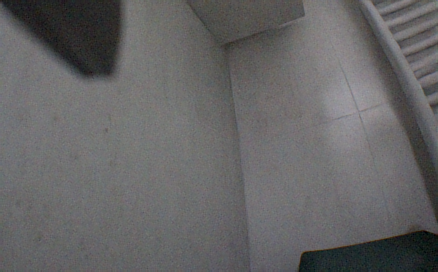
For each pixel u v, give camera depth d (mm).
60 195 143
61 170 155
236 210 402
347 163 402
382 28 452
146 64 322
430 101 318
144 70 312
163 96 330
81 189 161
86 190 165
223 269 276
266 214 421
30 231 110
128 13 325
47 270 103
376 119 418
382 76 461
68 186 153
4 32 156
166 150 287
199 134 385
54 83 183
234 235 353
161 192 244
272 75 624
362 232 302
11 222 103
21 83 156
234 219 379
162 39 389
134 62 299
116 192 191
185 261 219
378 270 166
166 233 218
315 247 329
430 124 296
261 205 439
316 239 338
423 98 327
